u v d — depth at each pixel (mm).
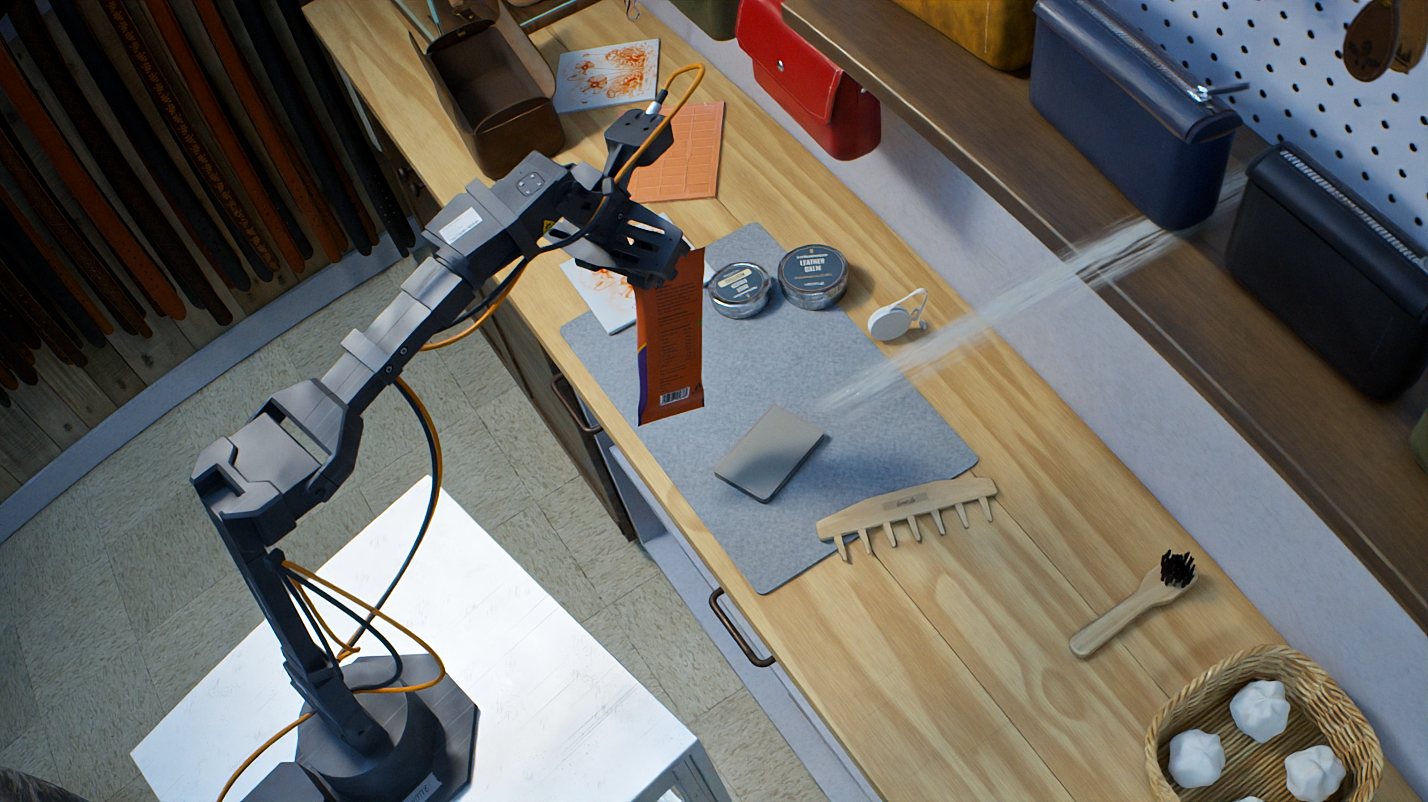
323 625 901
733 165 1460
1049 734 1182
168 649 2262
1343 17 638
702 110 1493
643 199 1434
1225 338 713
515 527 2337
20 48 1450
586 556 2310
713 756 2163
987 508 1264
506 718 1189
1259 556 1162
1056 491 1277
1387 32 540
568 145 1486
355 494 2377
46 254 1798
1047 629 1221
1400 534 664
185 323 2332
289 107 1948
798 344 1346
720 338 1352
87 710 2218
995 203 1170
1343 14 636
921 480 1279
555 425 2209
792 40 1061
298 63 1984
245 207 2197
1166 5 766
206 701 1202
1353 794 1119
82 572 2337
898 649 1215
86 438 2350
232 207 2018
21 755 2185
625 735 1181
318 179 2272
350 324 2545
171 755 1180
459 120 1375
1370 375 671
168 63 1760
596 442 1903
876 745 1180
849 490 1276
